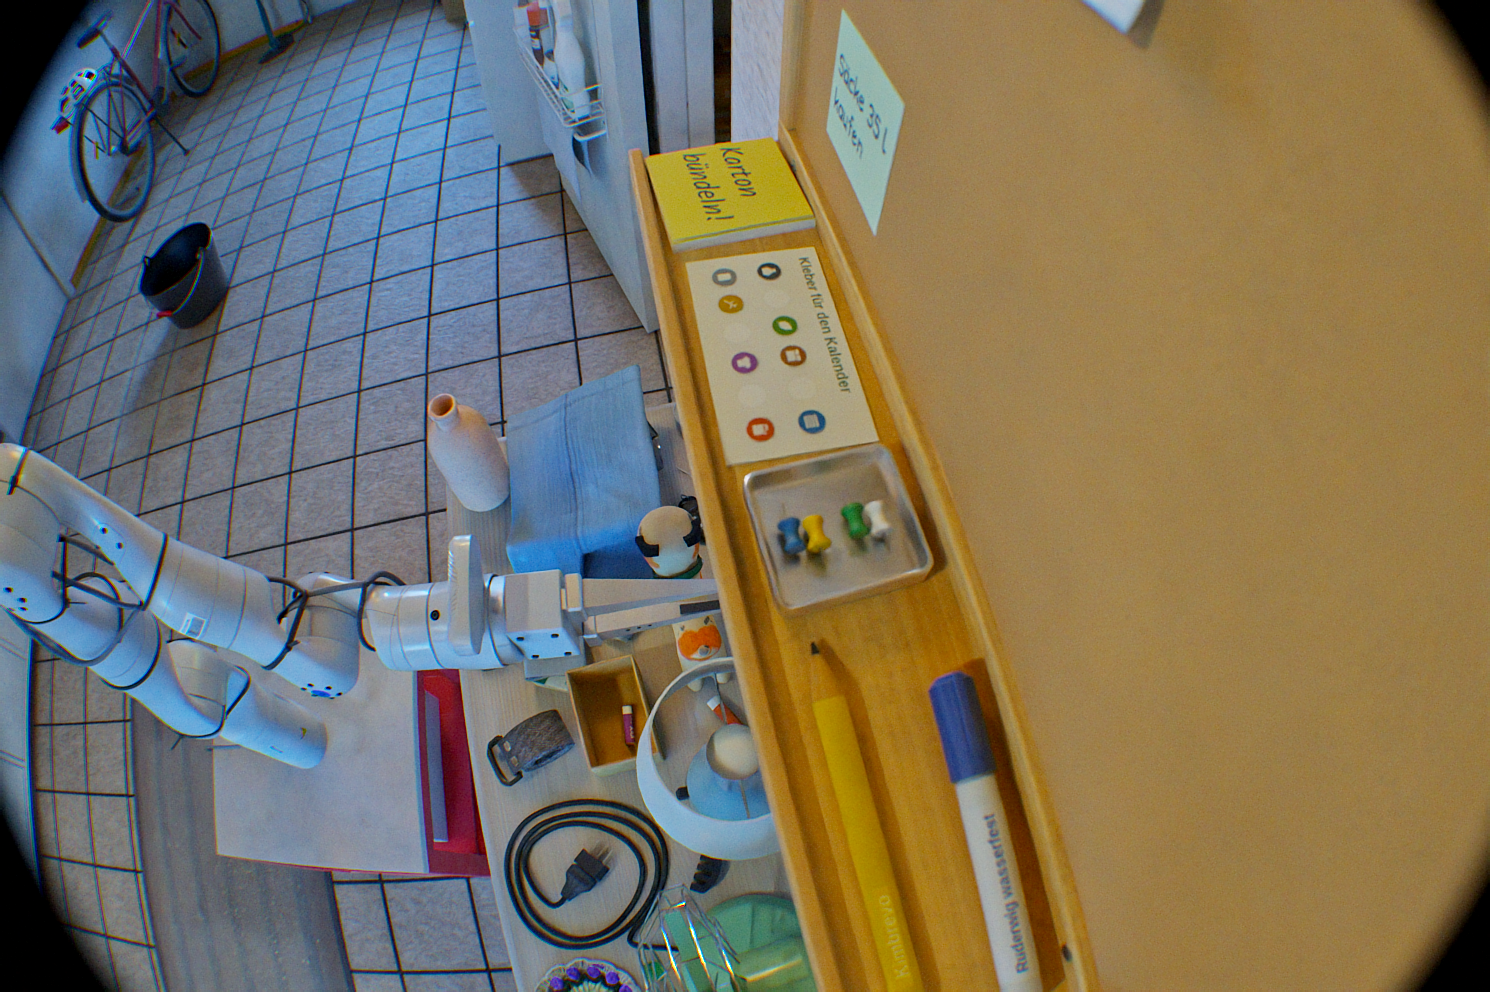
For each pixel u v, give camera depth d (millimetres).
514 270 2025
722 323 357
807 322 359
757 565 302
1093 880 212
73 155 1667
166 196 2331
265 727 767
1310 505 111
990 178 208
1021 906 226
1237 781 138
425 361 1872
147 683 509
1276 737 124
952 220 242
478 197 2183
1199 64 109
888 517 311
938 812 257
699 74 1297
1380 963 80
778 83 455
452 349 1890
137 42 2284
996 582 268
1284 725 122
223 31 2791
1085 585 204
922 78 232
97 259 2175
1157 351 152
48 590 333
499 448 876
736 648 278
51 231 1866
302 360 1876
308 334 1922
